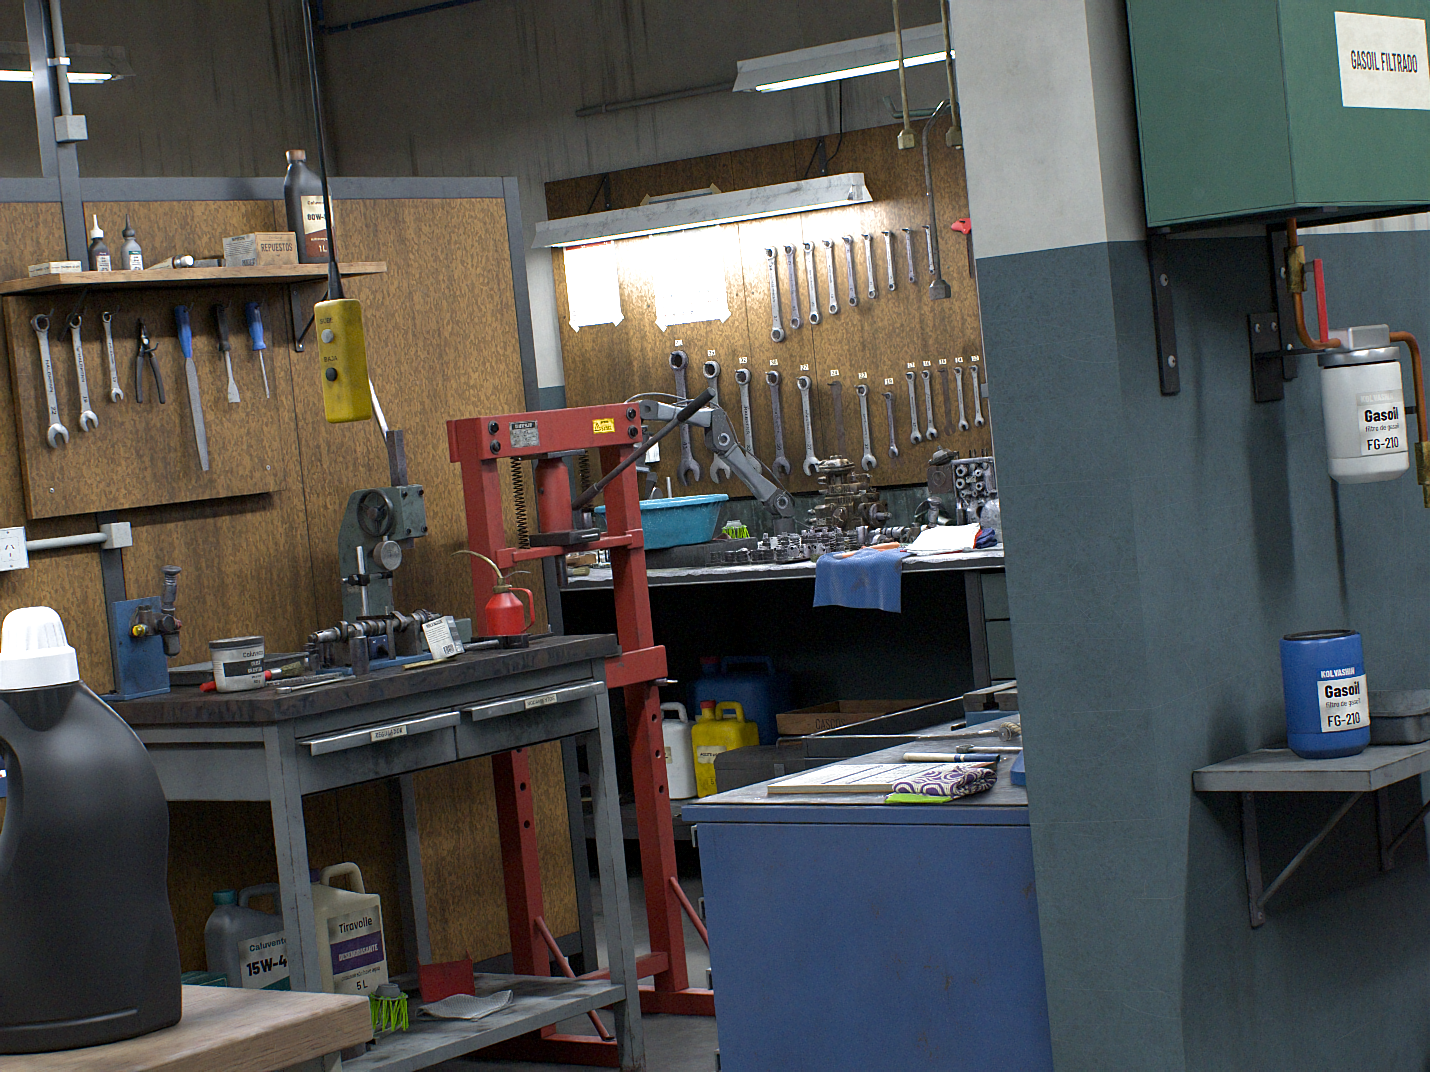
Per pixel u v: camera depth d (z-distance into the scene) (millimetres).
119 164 9334
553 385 9578
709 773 8570
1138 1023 2887
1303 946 3061
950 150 8515
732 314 9057
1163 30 2804
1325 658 2870
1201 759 2915
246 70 9780
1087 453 2860
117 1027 1970
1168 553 2885
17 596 5581
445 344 6534
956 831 3046
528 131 9538
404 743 5479
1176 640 2888
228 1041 1947
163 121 9486
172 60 9529
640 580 6549
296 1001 2054
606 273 9348
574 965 6808
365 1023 2045
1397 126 2910
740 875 3227
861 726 4335
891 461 8746
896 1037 3119
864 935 3131
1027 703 2930
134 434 5776
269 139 9845
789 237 8897
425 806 6410
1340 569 3171
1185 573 2909
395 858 6298
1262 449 3047
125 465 5754
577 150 9420
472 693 5629
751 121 8985
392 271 6415
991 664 7437
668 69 9162
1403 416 2979
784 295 8930
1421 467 3100
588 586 8198
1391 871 3229
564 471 6359
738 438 9090
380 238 6391
